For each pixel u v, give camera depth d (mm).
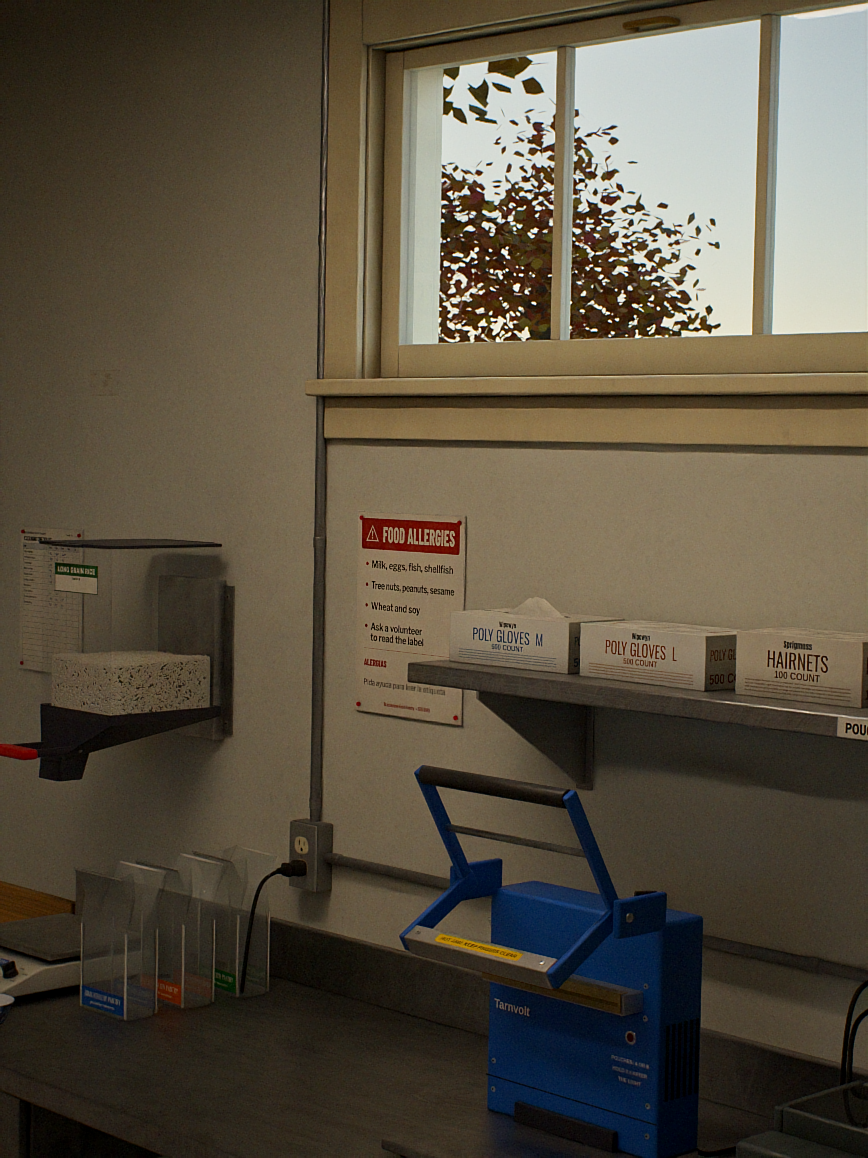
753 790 3206
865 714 2772
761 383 3119
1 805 4614
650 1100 2895
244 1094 3241
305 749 3915
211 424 4079
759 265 3215
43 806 4504
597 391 3340
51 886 4491
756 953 3184
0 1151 3391
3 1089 3358
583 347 3456
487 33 3579
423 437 3655
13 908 4560
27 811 4545
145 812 4257
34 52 4453
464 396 3586
